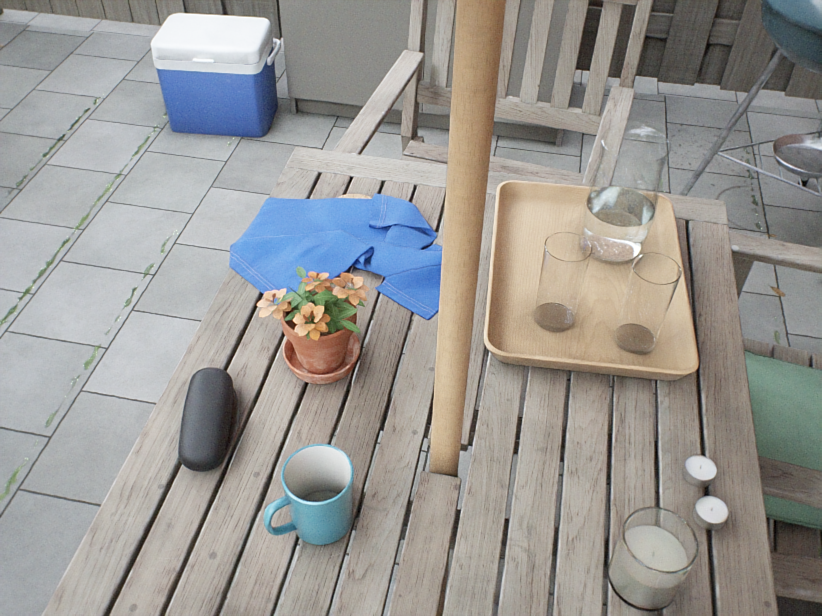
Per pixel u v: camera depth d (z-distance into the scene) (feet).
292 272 4.241
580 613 2.970
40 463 6.295
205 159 9.271
